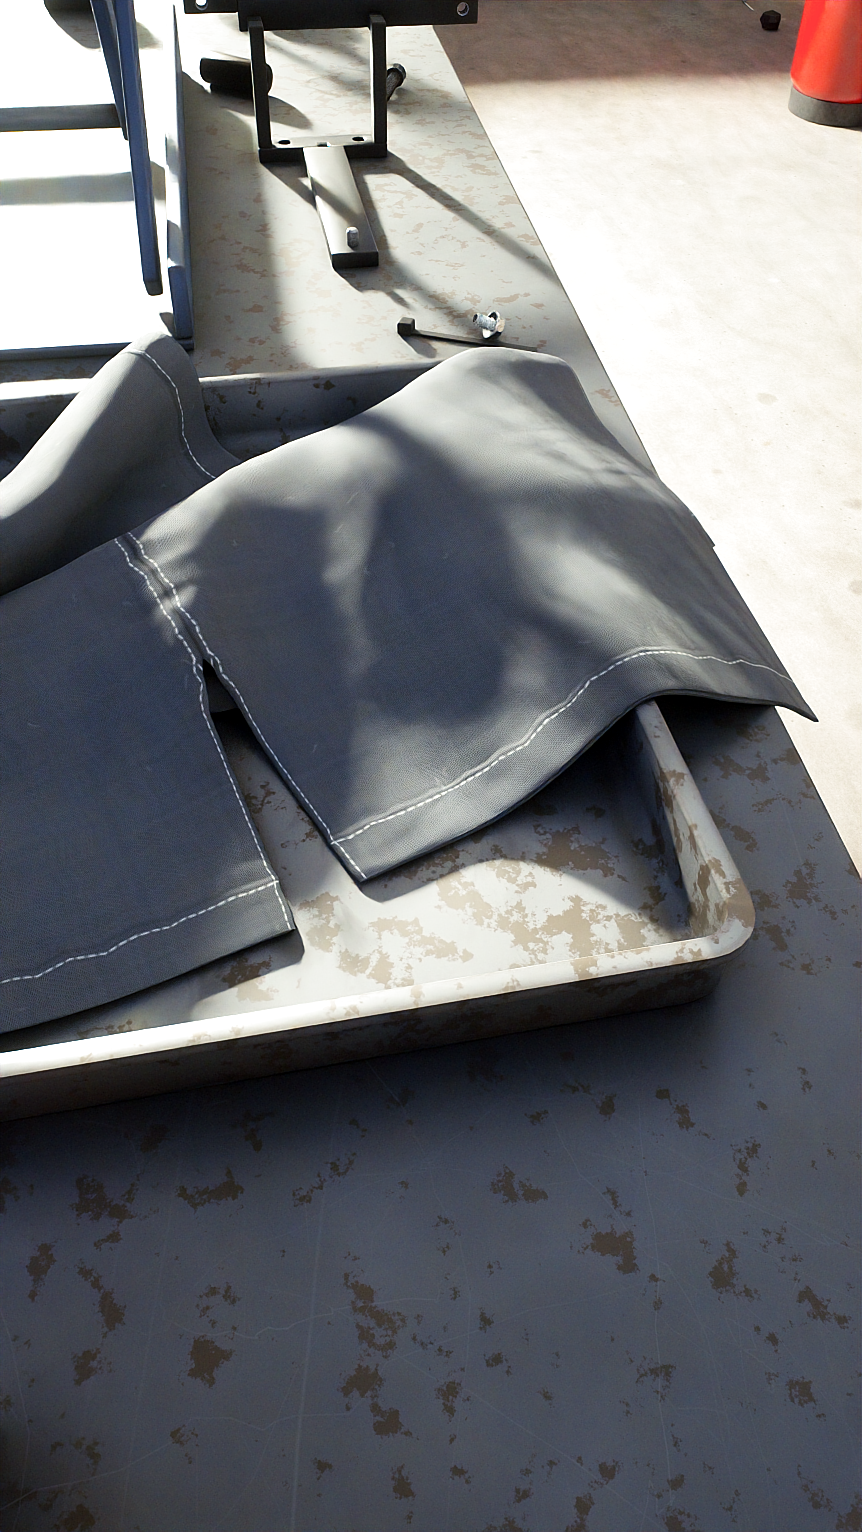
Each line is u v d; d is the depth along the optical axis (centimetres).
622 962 30.9
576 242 197.8
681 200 210.1
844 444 157.3
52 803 37.5
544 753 38.0
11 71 83.1
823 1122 31.2
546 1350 27.3
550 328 60.3
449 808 37.6
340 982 33.6
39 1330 27.4
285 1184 29.9
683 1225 29.3
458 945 34.5
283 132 77.8
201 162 74.2
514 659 40.2
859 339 176.8
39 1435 26.0
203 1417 26.3
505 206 70.4
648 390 165.9
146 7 95.5
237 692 39.7
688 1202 29.7
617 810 38.1
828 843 37.7
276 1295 28.1
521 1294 28.2
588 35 272.1
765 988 34.0
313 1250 28.8
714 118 237.7
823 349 174.6
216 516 42.9
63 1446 25.8
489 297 62.5
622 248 196.6
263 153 73.9
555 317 61.1
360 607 41.9
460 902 35.5
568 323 60.7
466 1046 32.6
